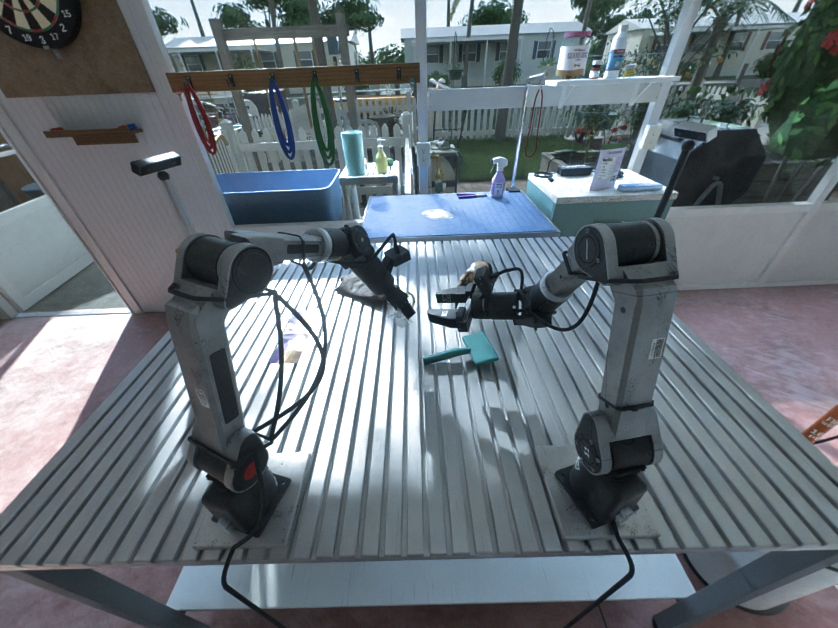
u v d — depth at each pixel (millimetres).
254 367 808
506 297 646
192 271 382
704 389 699
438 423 667
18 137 1652
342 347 859
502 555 487
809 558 570
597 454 435
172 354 842
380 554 491
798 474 553
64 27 1379
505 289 1035
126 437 652
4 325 2284
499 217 1513
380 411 681
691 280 2329
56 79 1515
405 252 669
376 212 1615
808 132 2182
